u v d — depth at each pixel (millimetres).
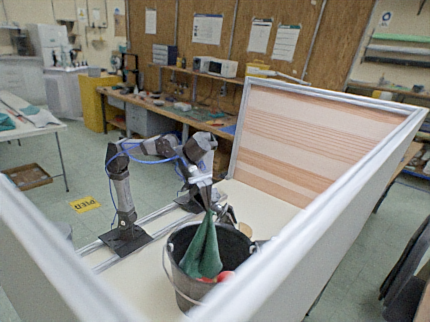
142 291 1063
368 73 5590
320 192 1530
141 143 923
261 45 2737
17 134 2311
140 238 1268
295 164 1571
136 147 949
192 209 1499
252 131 1684
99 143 4208
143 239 1263
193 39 3294
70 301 246
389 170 913
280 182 1680
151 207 2831
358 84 5161
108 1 6308
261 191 1797
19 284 513
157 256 1228
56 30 5320
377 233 2715
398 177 3886
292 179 1618
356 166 549
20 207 365
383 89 4921
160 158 3886
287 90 1425
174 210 1544
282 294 351
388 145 676
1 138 2242
